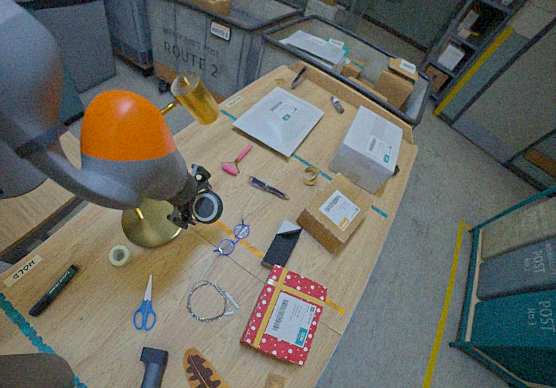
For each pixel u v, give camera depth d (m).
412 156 1.091
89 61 1.842
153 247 0.643
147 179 0.332
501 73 2.328
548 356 1.106
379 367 1.363
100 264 0.585
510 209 1.741
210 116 0.506
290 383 0.544
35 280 0.522
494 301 1.450
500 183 2.684
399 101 1.481
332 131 1.044
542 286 1.253
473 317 1.533
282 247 0.685
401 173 1.011
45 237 1.063
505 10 2.204
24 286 0.510
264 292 0.566
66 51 1.637
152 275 0.607
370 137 0.861
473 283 1.702
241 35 1.365
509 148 2.743
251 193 0.802
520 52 2.142
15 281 0.510
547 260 1.289
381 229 0.840
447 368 1.427
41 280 0.526
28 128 0.219
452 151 2.741
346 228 0.705
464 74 2.624
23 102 0.207
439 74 3.009
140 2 1.610
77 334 0.491
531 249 1.421
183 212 0.553
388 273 1.719
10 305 0.485
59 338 0.477
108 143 0.283
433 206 2.173
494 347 1.306
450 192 2.338
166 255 0.643
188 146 0.843
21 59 0.197
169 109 0.451
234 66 1.555
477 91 2.583
